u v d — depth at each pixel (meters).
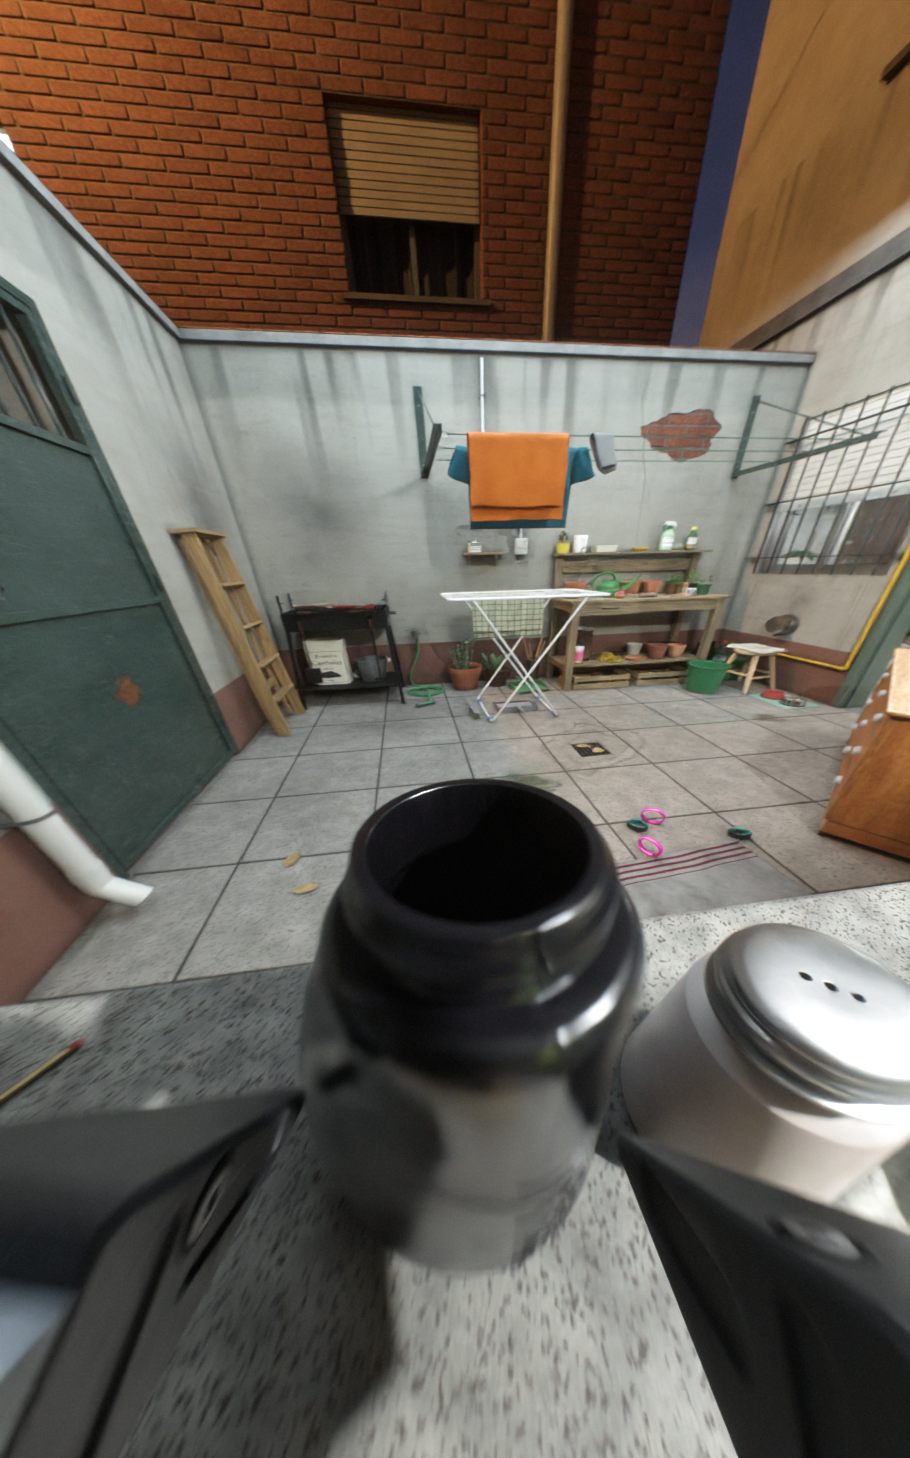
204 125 2.483
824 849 1.240
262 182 2.632
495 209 2.835
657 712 2.404
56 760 1.025
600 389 2.241
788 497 2.559
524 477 1.738
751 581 2.886
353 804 1.542
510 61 2.513
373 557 2.556
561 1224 0.101
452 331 3.157
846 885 1.103
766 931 0.098
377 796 1.595
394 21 2.378
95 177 2.533
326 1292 0.102
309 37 2.371
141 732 1.348
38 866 0.929
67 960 0.945
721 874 1.148
